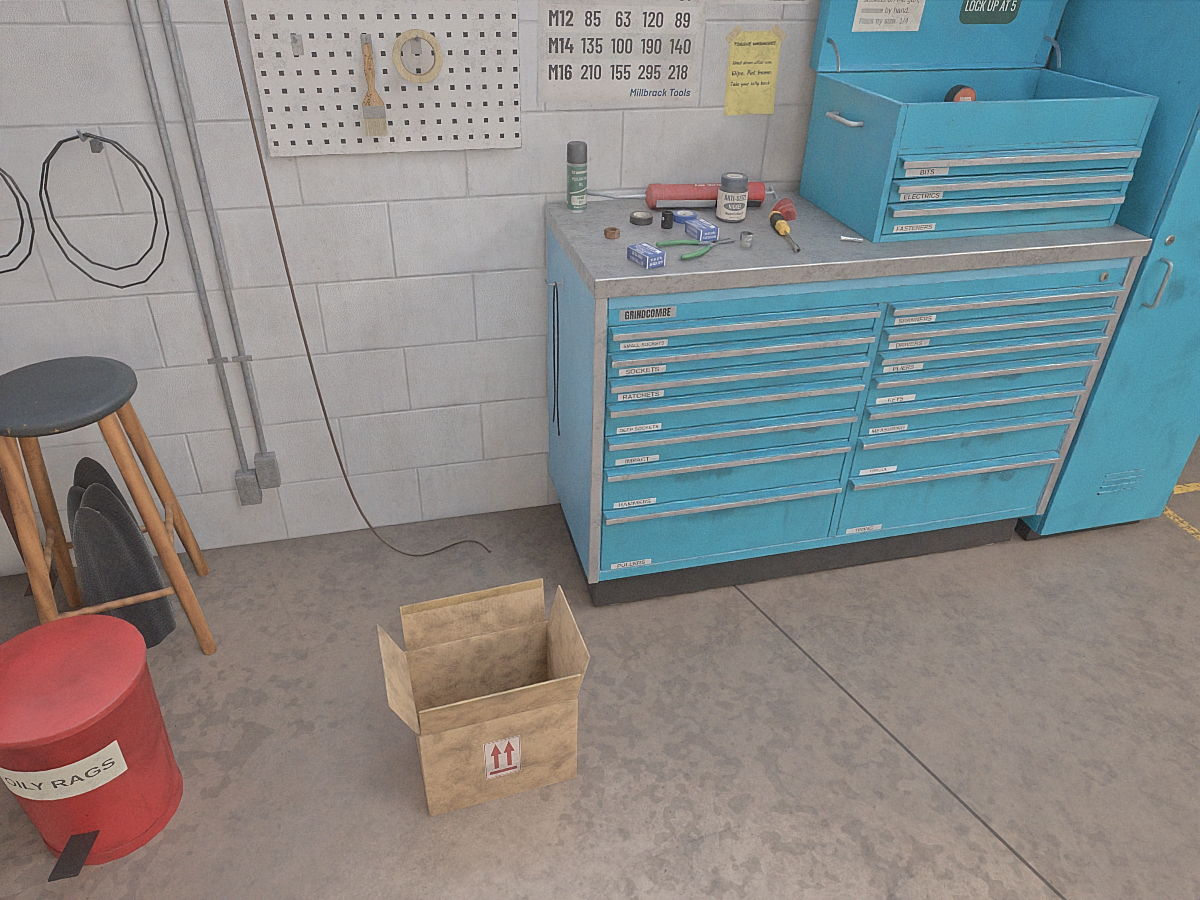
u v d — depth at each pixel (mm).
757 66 2174
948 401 2184
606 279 1767
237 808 1820
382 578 2445
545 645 1989
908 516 2396
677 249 1927
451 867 1720
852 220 2065
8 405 1784
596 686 2125
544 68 2051
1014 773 1938
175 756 1926
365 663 2172
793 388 2037
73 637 1650
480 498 2683
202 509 2461
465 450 2574
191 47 1852
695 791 1880
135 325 2137
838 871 1731
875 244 1986
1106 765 1961
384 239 2176
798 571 2473
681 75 2139
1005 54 2294
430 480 2600
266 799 1839
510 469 2652
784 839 1788
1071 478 2475
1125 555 2609
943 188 1930
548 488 2727
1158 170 2048
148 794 1711
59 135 1879
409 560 2514
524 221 2241
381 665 2168
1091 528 2704
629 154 2215
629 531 2168
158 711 1728
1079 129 1966
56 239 1951
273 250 2123
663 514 2131
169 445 2331
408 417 2466
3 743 1466
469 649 1919
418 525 2656
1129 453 2479
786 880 1712
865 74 2172
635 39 2066
